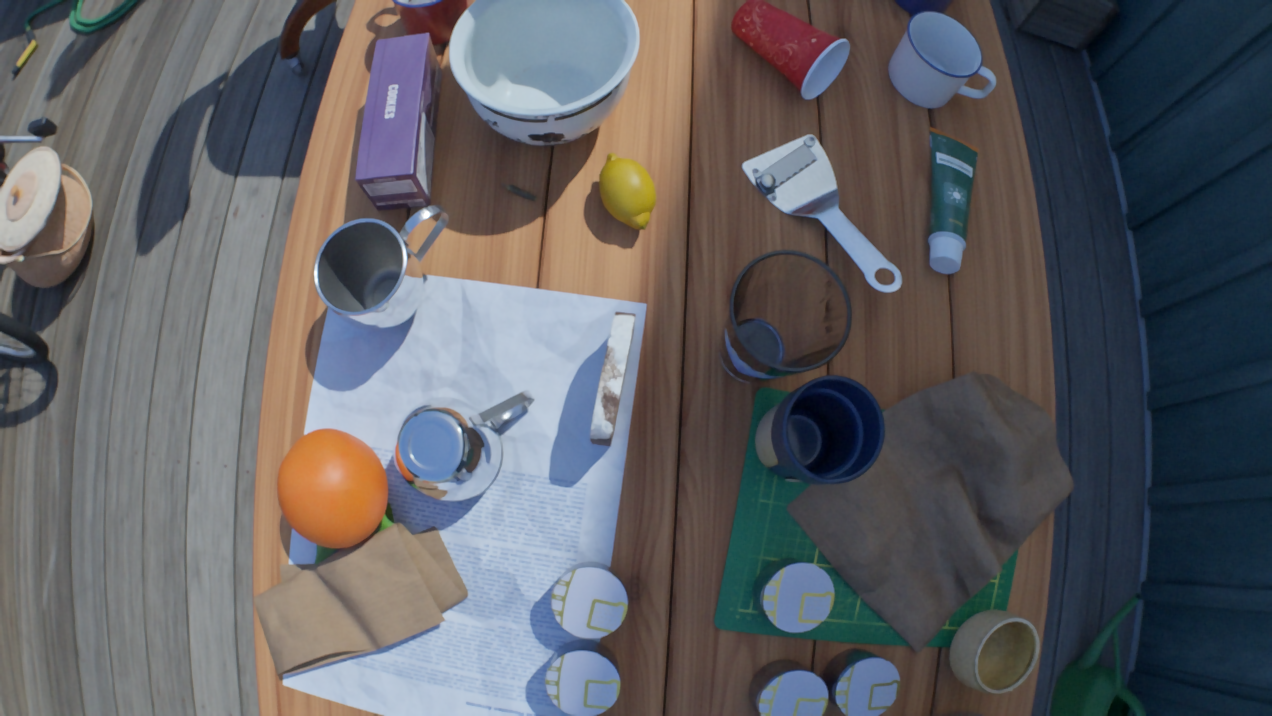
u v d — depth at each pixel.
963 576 0.579
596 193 0.658
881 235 0.666
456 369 0.619
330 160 0.653
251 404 1.342
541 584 0.587
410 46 0.600
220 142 1.456
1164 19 1.249
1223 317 1.165
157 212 1.414
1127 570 1.363
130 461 1.293
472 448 0.519
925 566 0.598
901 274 0.659
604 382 0.533
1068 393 1.445
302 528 0.497
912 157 0.686
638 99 0.680
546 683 0.523
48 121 1.212
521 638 0.576
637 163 0.623
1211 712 0.965
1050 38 1.613
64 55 1.506
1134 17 1.381
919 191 0.678
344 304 0.597
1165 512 1.329
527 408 0.616
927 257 0.664
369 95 0.588
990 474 0.592
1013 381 0.645
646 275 0.644
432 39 0.671
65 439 1.286
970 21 0.735
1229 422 1.126
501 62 0.646
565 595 0.539
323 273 0.557
